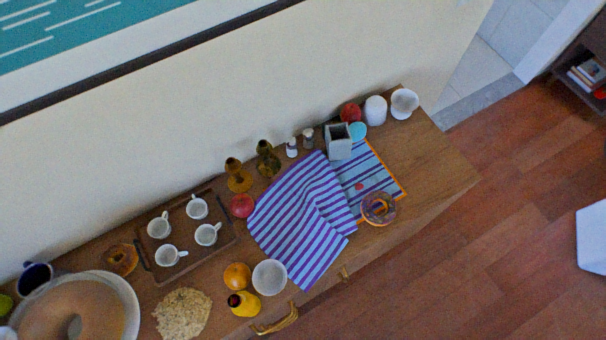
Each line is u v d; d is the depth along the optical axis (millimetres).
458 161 1079
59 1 439
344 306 1662
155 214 981
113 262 928
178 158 880
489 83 2220
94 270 866
